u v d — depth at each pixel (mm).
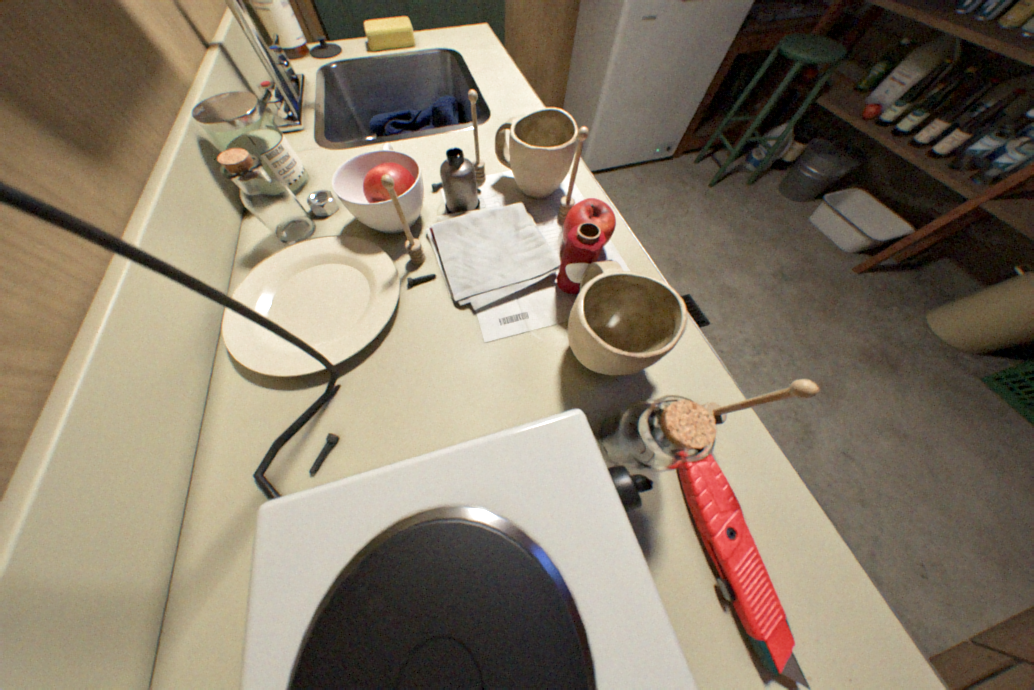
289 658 148
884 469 1056
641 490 189
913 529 971
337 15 1228
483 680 136
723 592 201
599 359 227
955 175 1153
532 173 353
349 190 354
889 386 1202
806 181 1630
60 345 199
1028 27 996
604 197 408
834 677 187
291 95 514
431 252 361
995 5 1042
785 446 1095
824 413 1151
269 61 469
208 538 224
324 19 1228
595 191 414
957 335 1252
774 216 1680
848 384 1207
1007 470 1052
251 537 224
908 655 192
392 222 337
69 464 176
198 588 210
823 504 1006
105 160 257
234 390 279
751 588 194
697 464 230
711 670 189
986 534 963
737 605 196
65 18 255
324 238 353
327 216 392
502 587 152
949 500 1009
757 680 187
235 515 231
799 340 1304
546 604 148
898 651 192
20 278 189
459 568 156
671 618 201
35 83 223
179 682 188
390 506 180
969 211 1131
